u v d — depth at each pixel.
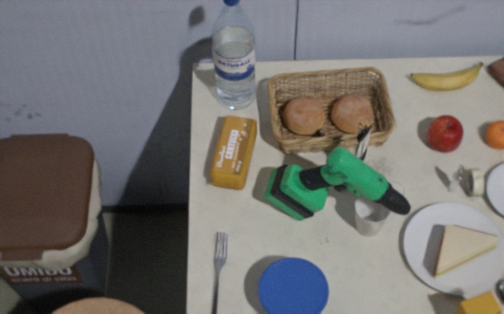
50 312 2.270
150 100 1.991
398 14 1.753
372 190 1.430
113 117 2.047
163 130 2.100
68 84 1.931
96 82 1.927
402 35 1.810
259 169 1.646
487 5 1.734
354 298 1.481
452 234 1.495
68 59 1.854
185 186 2.338
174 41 1.811
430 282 1.478
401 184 1.621
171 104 2.007
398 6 1.732
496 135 1.635
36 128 2.079
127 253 2.374
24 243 1.861
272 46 1.832
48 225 1.877
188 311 1.471
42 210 1.897
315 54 1.859
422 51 1.858
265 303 1.404
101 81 1.924
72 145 2.009
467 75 1.737
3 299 2.294
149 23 1.759
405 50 1.854
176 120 2.064
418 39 1.823
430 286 1.492
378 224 1.493
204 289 1.495
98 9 1.719
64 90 1.950
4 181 1.945
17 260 1.854
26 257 1.853
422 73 1.750
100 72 1.896
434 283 1.479
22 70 1.883
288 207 1.539
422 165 1.646
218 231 1.565
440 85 1.731
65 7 1.711
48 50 1.826
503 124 1.647
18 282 2.066
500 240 1.525
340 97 1.741
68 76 1.905
